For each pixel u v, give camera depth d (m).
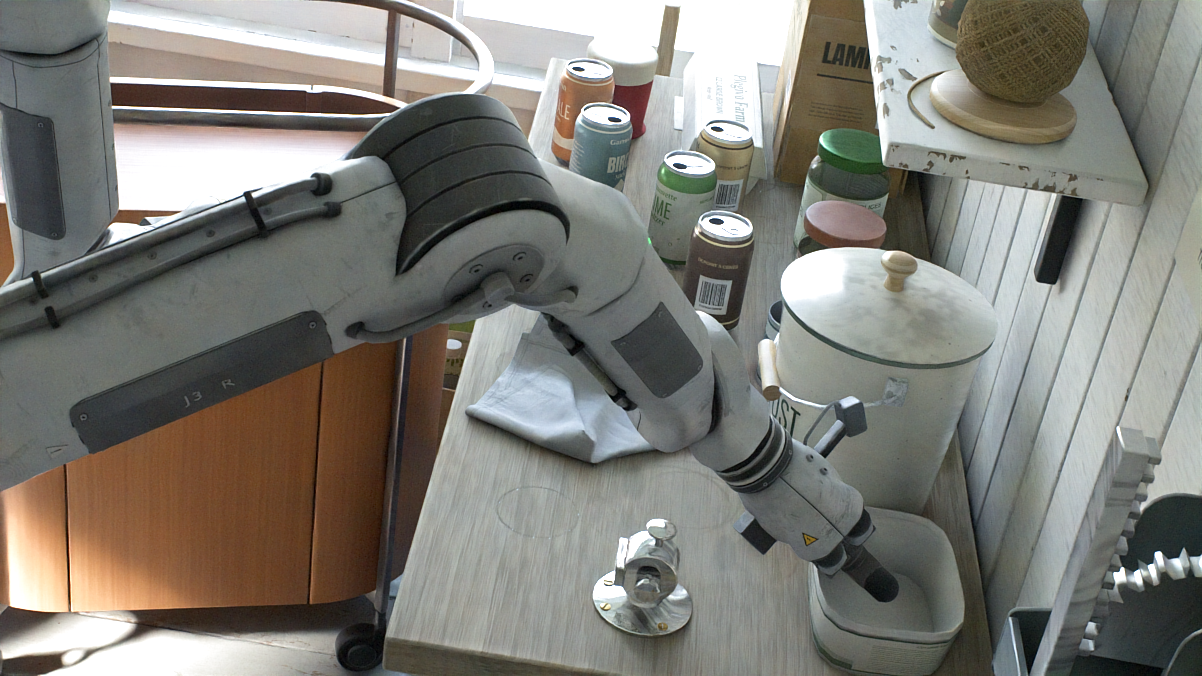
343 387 2.288
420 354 2.347
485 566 1.466
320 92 2.434
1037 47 1.231
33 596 2.370
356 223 0.881
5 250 2.089
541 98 2.277
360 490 2.394
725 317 1.810
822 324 1.473
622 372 1.129
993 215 1.756
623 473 1.605
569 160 2.104
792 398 1.511
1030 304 1.543
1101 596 0.890
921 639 1.382
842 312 1.483
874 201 1.918
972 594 1.526
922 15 1.460
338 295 0.883
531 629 1.408
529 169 0.909
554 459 1.608
